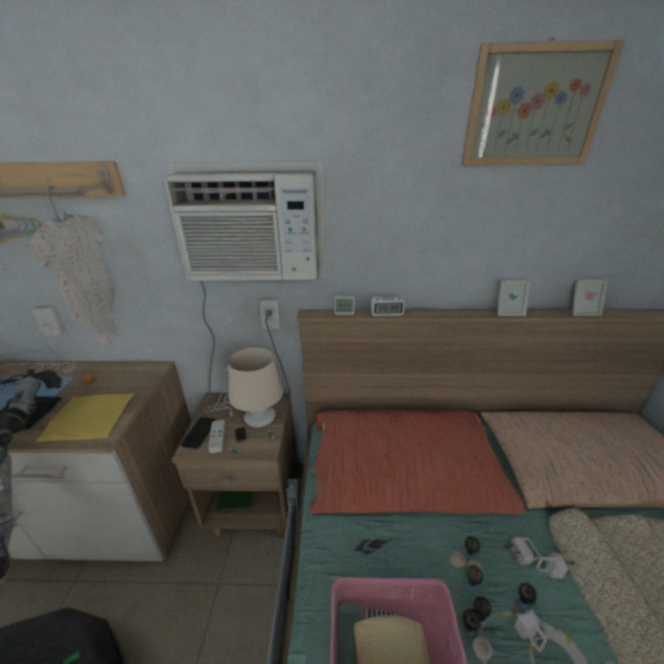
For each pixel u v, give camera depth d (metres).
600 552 0.977
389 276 1.292
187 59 0.986
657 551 0.997
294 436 1.712
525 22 0.930
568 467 1.155
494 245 1.226
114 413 1.200
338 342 1.373
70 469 1.131
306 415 1.568
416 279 1.295
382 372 1.440
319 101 1.028
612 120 1.034
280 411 1.456
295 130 1.066
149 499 1.299
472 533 1.077
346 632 0.864
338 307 1.278
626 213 1.163
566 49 0.944
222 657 1.213
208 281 1.318
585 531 1.010
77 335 1.452
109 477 1.147
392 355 1.398
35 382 1.127
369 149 1.087
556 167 1.100
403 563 1.004
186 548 1.539
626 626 0.854
